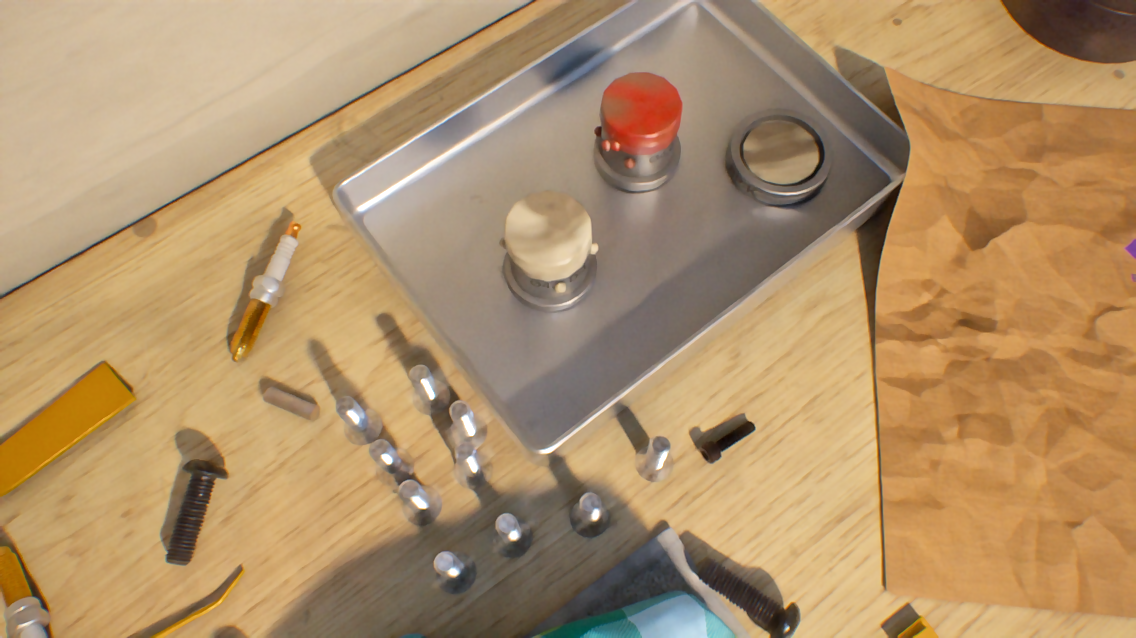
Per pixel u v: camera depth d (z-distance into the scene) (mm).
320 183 469
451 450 409
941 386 421
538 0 523
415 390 420
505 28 513
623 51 503
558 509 397
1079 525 394
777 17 517
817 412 417
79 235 446
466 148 475
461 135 471
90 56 372
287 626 377
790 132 467
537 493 400
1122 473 403
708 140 477
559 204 405
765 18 483
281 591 383
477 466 389
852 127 476
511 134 479
